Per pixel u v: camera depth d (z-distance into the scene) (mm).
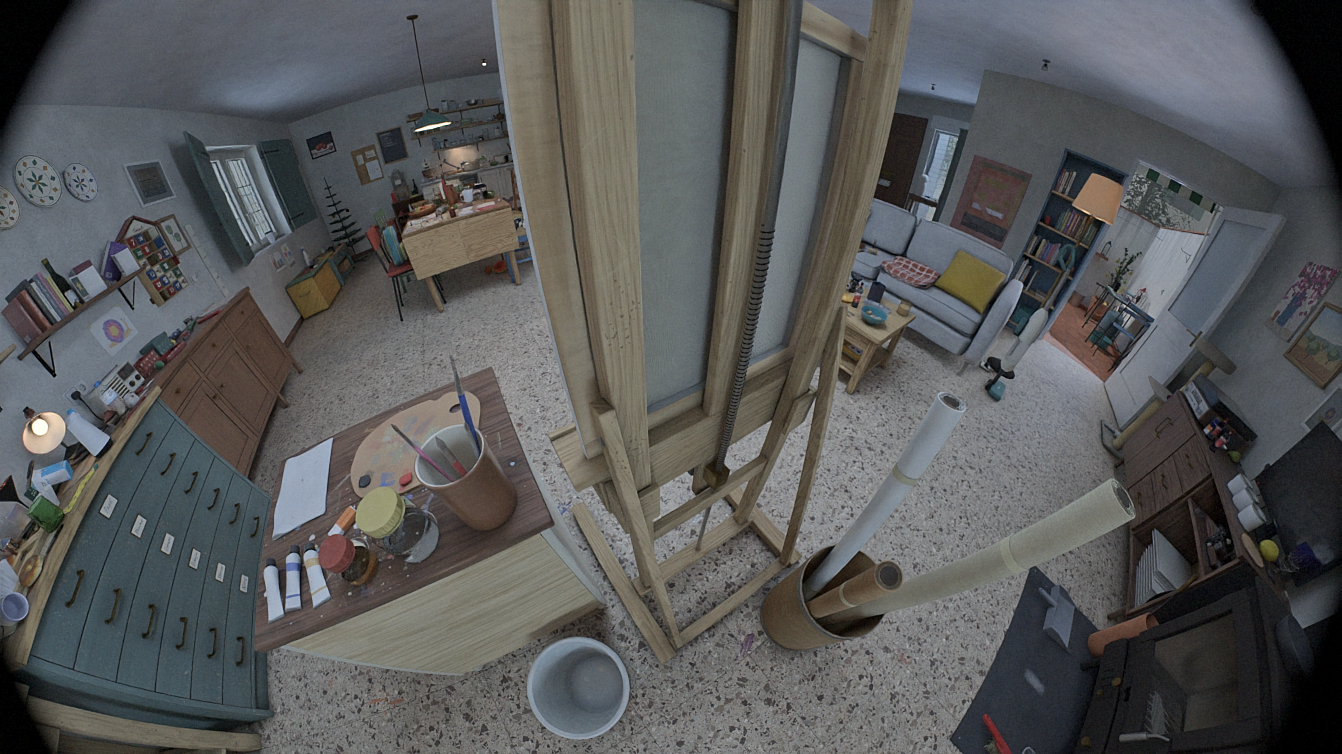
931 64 2110
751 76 233
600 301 264
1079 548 904
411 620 408
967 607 870
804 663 836
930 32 1445
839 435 1539
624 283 265
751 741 674
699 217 369
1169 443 713
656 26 202
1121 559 780
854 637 591
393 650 433
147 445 434
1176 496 542
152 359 658
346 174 3409
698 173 330
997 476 1285
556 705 655
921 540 1105
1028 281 2309
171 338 865
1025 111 1585
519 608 596
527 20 148
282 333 2212
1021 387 1809
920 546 1087
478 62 2987
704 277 436
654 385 517
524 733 676
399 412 576
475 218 2178
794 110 331
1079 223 1550
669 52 224
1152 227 1865
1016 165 1931
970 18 1010
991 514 1139
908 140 4157
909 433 1532
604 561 1062
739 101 256
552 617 742
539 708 575
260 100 1367
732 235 354
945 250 1966
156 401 505
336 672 677
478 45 2364
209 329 975
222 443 958
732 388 525
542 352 2035
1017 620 774
